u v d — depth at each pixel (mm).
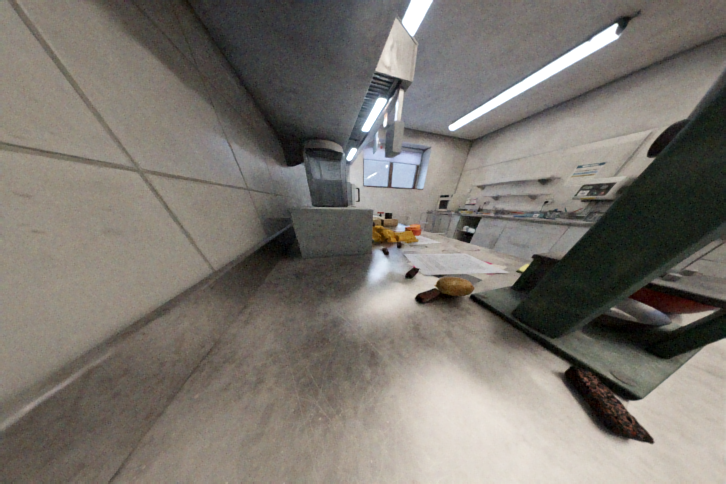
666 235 96
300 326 179
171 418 101
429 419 103
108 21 115
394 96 912
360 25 226
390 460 87
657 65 1287
